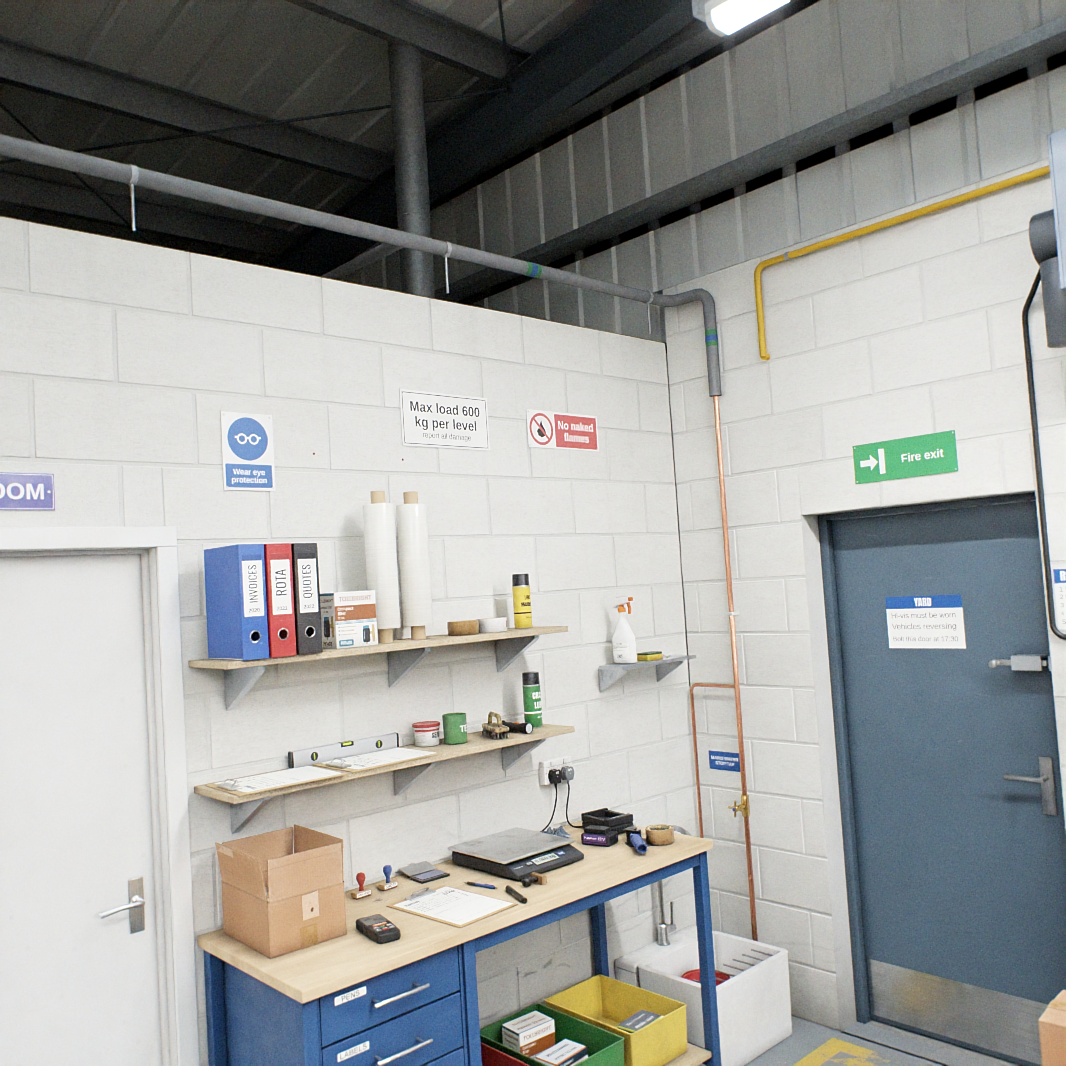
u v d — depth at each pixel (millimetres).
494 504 3657
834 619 3959
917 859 3748
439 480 3490
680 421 4378
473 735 3415
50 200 5753
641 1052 3221
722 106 4368
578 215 5066
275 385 3077
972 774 3590
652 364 4360
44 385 2608
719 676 4233
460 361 3601
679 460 4384
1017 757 3472
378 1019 2490
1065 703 3206
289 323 3129
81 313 2690
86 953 2634
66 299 2669
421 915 2800
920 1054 3606
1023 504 3449
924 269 3544
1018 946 3474
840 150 3944
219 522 2913
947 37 3617
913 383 3578
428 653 3394
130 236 6562
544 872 3156
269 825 2941
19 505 2538
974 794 3585
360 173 5824
